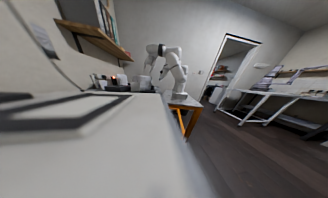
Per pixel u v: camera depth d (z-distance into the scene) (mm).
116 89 460
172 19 840
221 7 858
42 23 285
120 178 60
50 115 125
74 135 92
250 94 1740
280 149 769
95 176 60
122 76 764
